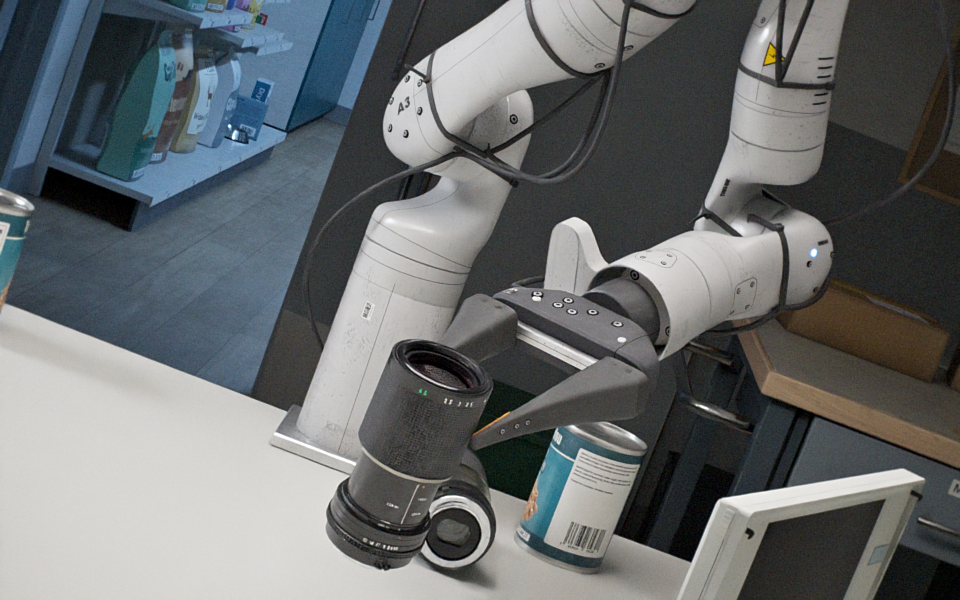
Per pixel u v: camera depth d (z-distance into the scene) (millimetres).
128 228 6791
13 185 6578
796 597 1087
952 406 3084
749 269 1443
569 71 1523
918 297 5098
